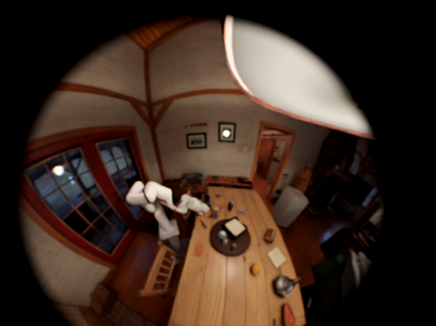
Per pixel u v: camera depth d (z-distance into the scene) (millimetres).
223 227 792
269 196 2264
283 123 1024
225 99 1063
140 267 1003
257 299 298
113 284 645
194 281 467
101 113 473
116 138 873
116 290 588
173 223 920
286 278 305
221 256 620
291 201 1108
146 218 1888
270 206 2073
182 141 1786
